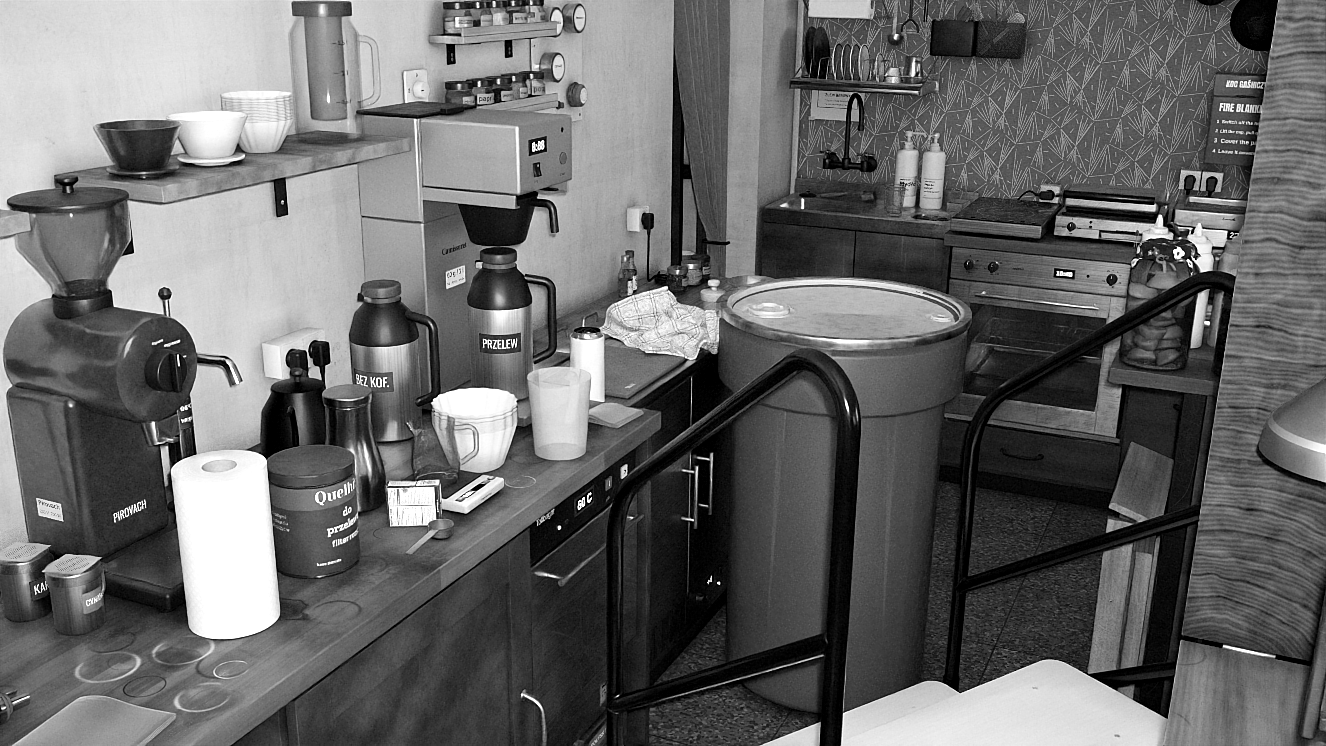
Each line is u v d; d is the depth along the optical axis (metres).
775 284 3.375
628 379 2.977
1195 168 4.490
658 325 3.274
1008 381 2.689
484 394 2.434
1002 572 2.789
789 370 1.804
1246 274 1.402
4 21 1.869
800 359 1.775
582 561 2.439
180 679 1.674
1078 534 4.272
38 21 1.920
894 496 3.034
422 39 2.787
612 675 2.412
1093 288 4.214
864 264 4.710
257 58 2.343
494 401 2.429
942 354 2.959
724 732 3.156
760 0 4.584
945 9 4.692
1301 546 1.514
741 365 3.032
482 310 2.563
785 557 3.117
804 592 3.122
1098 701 2.519
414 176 2.492
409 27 2.739
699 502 3.309
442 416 2.306
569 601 2.494
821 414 2.936
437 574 1.982
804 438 3.004
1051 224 4.421
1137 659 3.016
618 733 2.453
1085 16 4.501
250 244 2.394
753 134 4.735
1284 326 1.410
